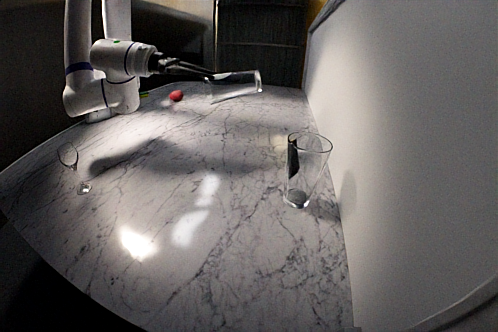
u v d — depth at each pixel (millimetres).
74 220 316
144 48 394
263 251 311
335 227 356
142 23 2154
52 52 1070
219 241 324
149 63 420
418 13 128
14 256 666
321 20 810
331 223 365
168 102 1084
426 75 139
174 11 2752
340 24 476
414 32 146
